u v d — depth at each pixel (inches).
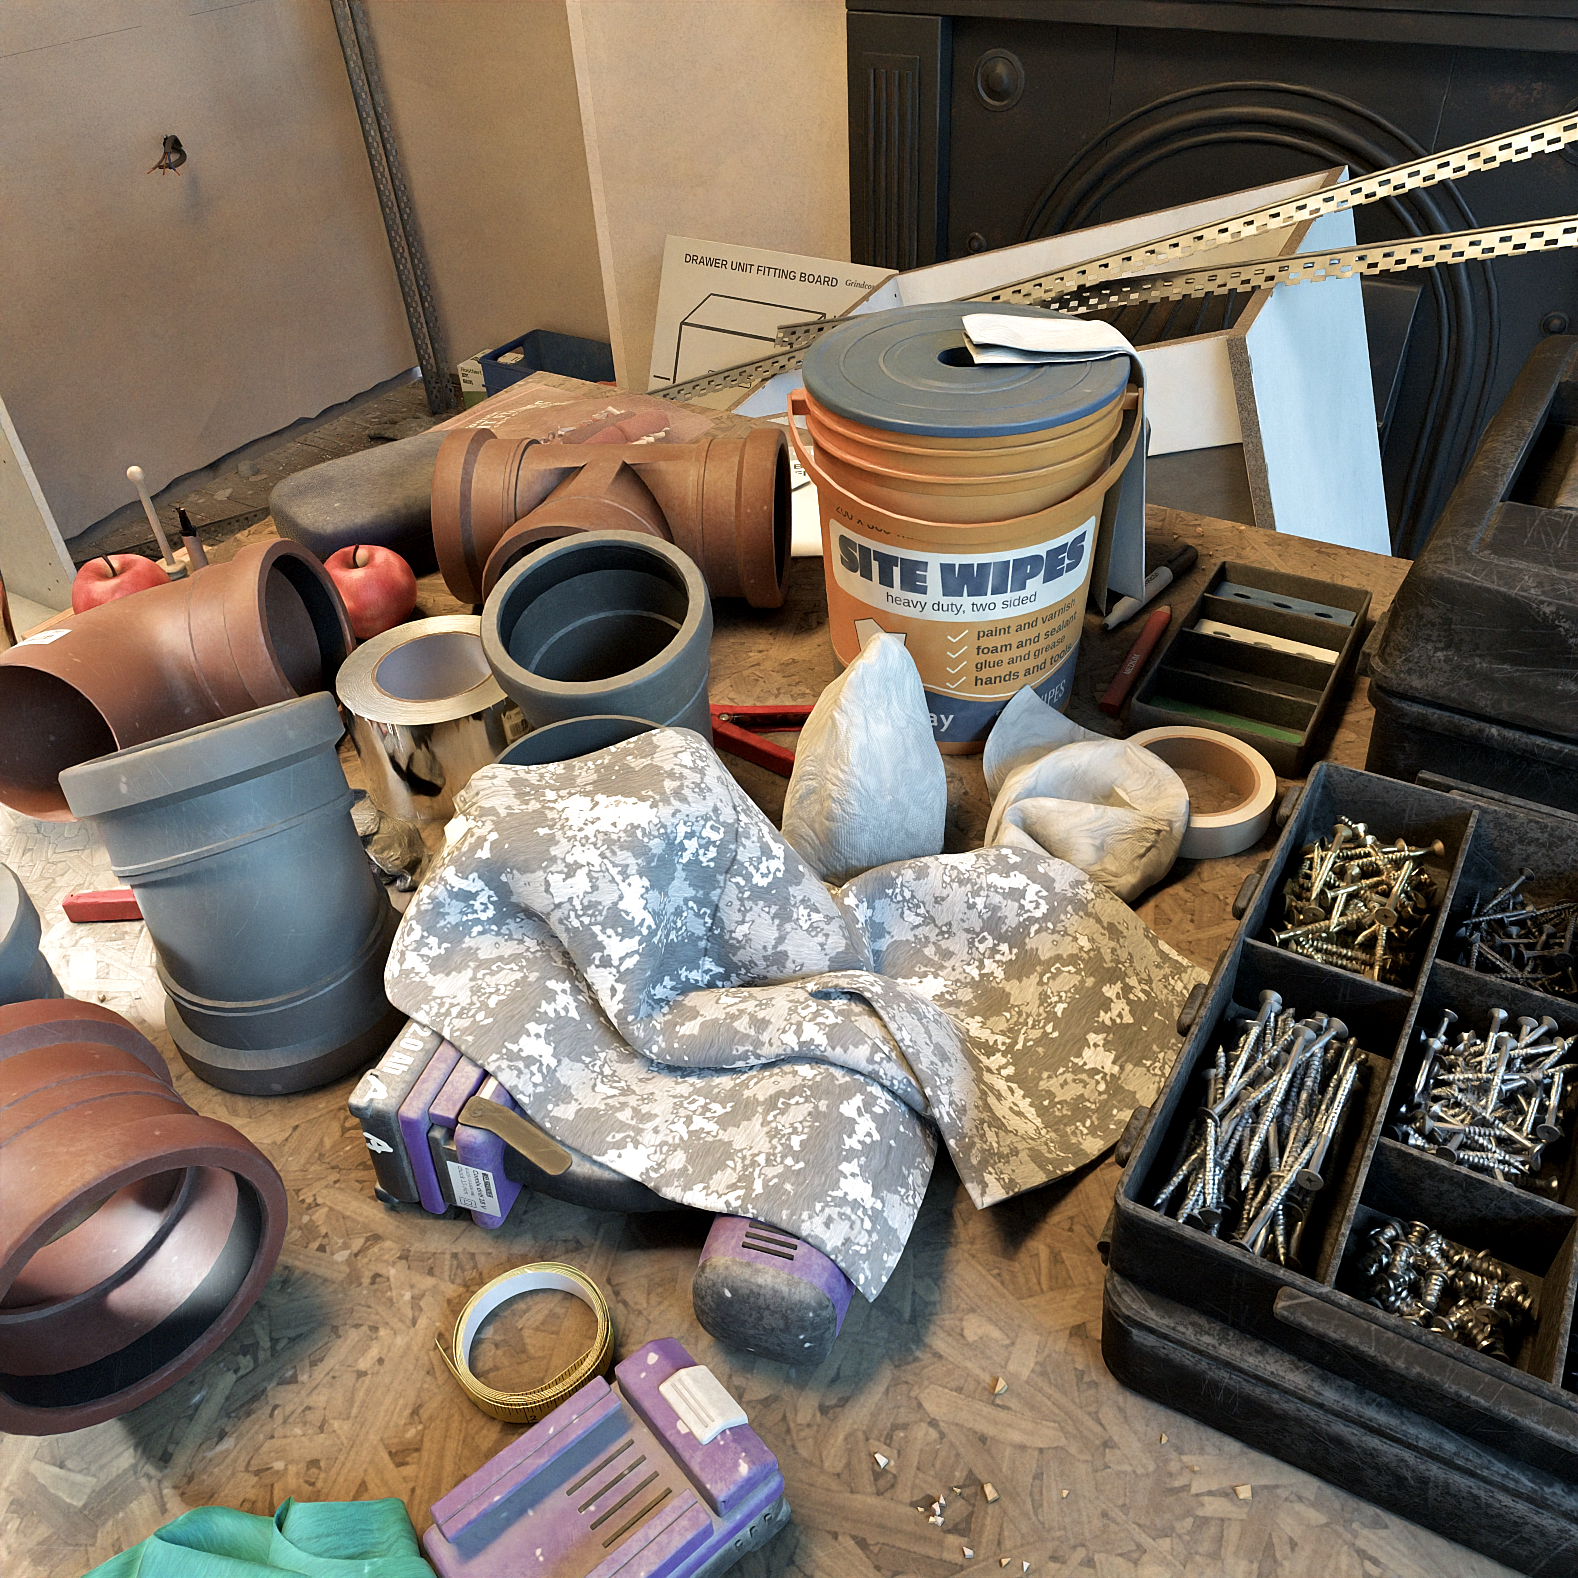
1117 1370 21.94
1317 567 42.11
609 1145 23.59
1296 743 33.48
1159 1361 21.01
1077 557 32.80
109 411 109.00
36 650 32.18
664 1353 20.84
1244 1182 20.96
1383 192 47.71
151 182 106.34
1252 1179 21.46
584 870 25.03
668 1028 25.30
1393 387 71.00
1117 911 29.19
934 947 29.44
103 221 104.03
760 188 87.21
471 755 33.29
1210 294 73.96
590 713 29.47
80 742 36.32
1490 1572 19.85
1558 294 66.46
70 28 97.88
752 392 61.99
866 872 29.41
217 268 113.35
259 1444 22.05
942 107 76.22
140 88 103.43
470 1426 22.13
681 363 90.92
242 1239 23.49
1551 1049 22.34
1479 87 63.48
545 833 25.38
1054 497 30.92
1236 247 64.88
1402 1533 20.30
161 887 25.44
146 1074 23.30
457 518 38.67
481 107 113.80
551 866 25.04
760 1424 21.95
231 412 118.60
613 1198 23.67
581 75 89.49
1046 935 28.42
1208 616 39.52
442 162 119.33
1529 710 25.97
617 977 25.08
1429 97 64.73
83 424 107.48
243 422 119.94
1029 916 28.64
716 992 26.08
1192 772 34.51
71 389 105.81
